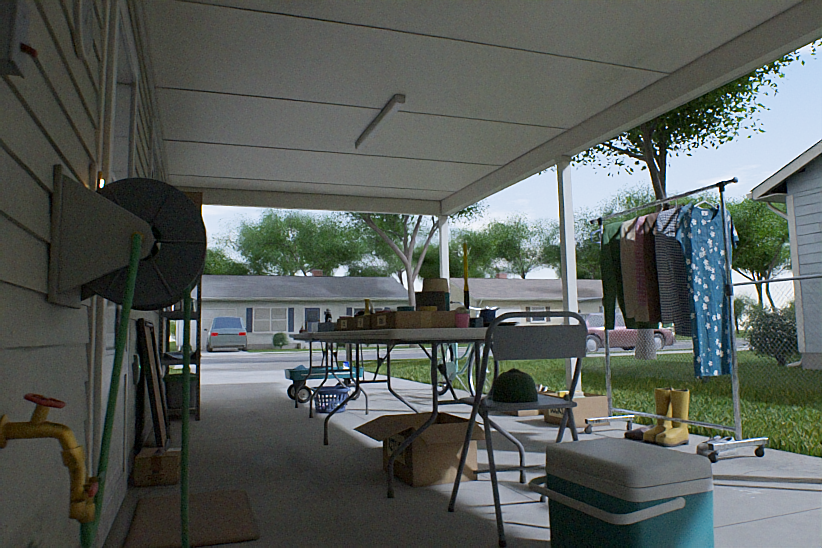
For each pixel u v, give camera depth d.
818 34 3.199
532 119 5.049
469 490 2.813
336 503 2.634
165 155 5.836
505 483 2.929
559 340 2.202
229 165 6.234
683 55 3.884
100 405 1.982
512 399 2.304
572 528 1.811
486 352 2.179
